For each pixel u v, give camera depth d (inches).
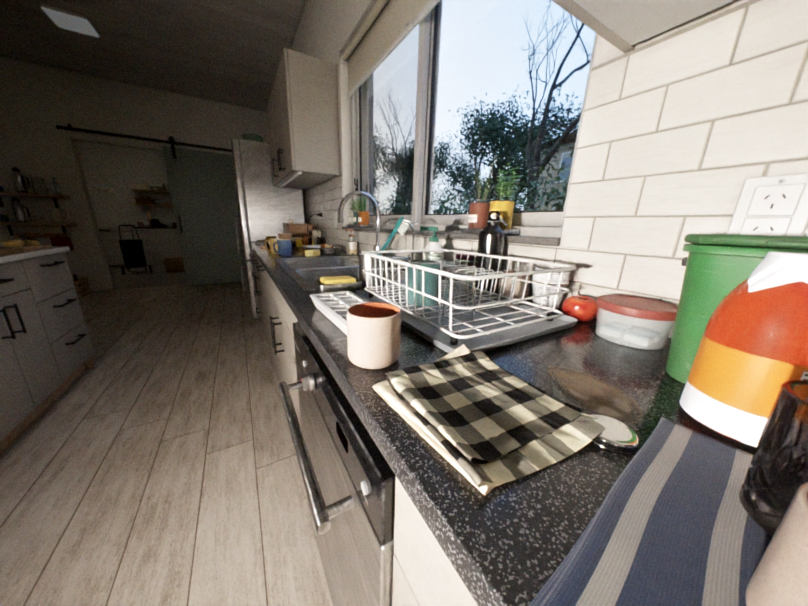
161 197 269.26
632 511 7.88
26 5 95.84
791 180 15.81
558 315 22.68
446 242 42.96
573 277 27.08
